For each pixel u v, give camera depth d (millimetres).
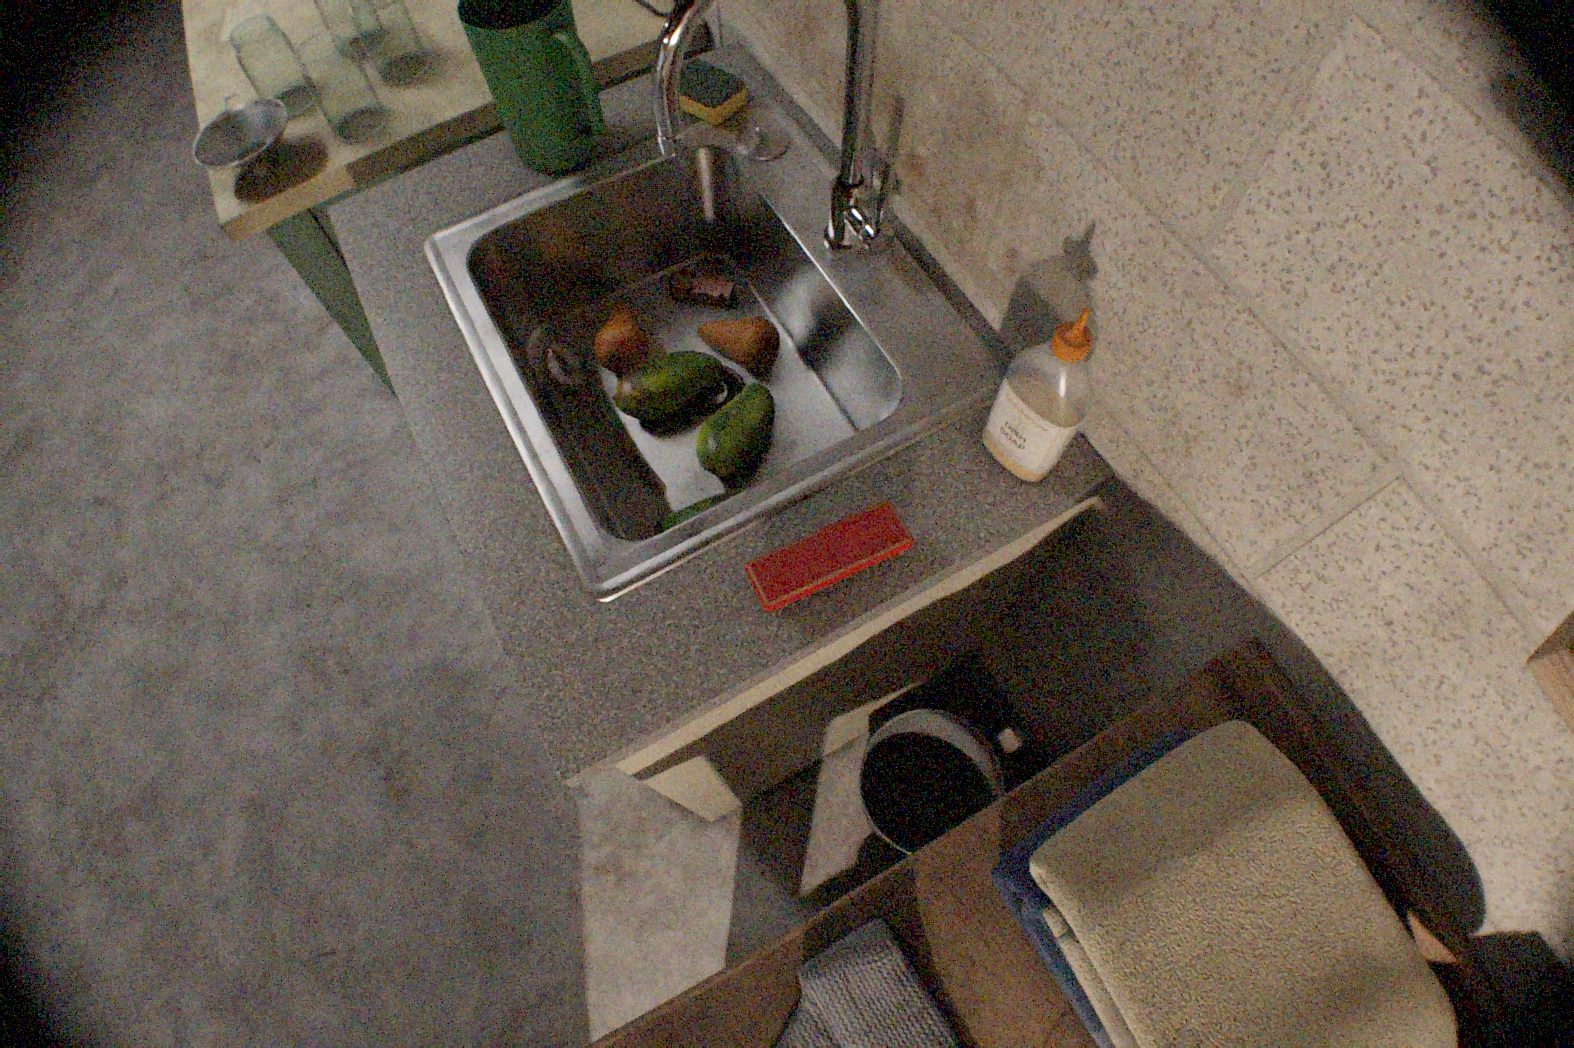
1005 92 637
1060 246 676
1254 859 542
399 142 1008
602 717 678
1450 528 457
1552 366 350
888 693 1254
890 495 759
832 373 971
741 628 708
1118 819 576
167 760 1542
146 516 1774
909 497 757
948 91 704
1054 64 573
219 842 1477
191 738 1561
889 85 784
